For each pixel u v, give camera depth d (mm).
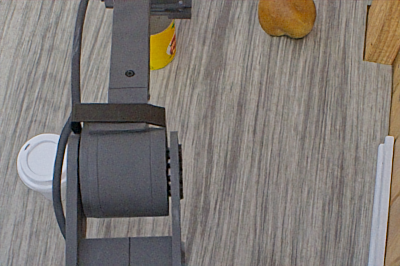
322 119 1096
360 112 1100
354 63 1120
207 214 1057
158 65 1100
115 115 545
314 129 1092
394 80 1107
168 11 951
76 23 602
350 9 1143
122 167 525
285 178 1072
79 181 546
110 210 542
